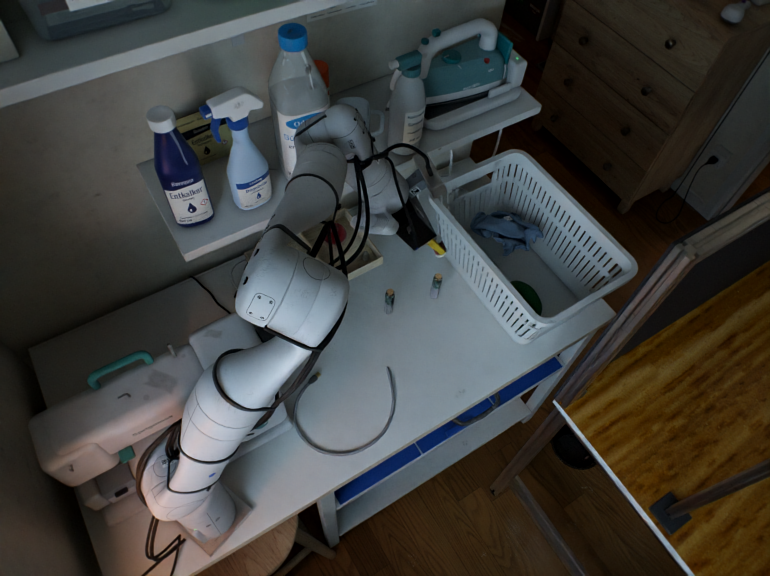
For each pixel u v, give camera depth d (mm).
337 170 742
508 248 1353
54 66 651
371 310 1379
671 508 1095
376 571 1756
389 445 1203
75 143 998
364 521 1833
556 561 1798
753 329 1373
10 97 637
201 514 923
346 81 1235
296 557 1592
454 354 1327
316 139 811
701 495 1002
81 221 1130
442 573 1762
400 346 1330
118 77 951
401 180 932
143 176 1082
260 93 1135
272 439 1196
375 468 1433
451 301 1405
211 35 715
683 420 1237
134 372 954
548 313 1396
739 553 1093
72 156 1013
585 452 1982
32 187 1015
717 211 2576
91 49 671
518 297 1183
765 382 1297
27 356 1331
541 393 1819
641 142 2302
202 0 736
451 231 1342
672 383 1284
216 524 1011
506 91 1236
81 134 991
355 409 1242
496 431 1889
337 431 1213
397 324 1362
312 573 1743
